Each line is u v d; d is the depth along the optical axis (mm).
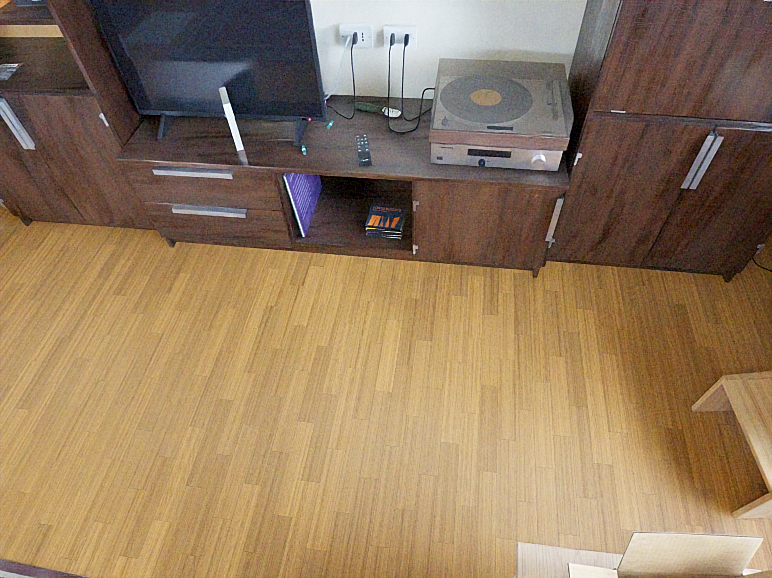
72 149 1875
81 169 1953
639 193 1681
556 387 1725
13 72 1786
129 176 1864
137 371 1817
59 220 2311
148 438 1657
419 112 1816
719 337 1824
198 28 1580
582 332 1859
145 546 1449
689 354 1785
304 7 1486
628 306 1925
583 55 1601
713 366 1752
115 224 2278
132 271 2121
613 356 1792
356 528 1466
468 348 1833
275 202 1868
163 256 2168
